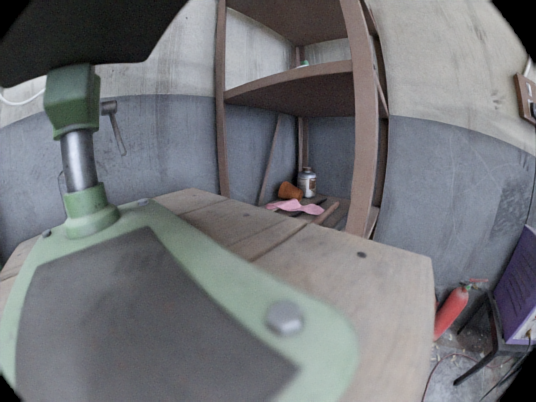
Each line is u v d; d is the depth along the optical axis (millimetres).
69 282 67
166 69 343
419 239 579
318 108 553
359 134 244
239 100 459
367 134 234
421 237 571
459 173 393
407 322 80
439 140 428
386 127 549
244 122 592
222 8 321
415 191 561
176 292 82
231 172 604
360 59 193
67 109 80
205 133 494
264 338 62
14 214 120
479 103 224
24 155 128
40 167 173
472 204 365
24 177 139
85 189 139
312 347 55
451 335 364
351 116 631
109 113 166
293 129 818
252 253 184
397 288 114
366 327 88
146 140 372
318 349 54
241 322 70
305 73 270
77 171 127
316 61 672
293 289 90
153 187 416
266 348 55
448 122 373
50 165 195
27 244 133
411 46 344
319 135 808
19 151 113
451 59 237
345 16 166
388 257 156
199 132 479
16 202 125
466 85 241
